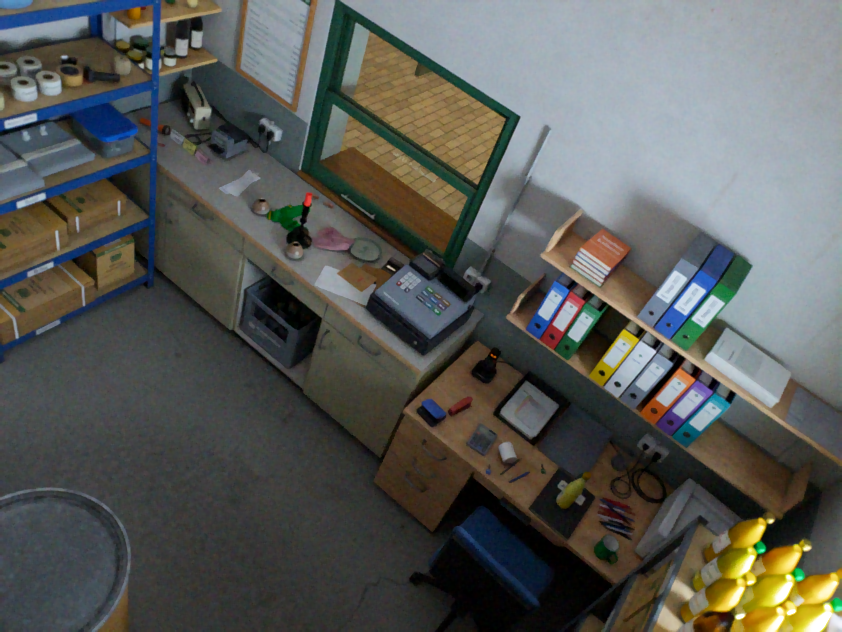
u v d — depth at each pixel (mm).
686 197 2686
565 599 3599
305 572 3292
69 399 3542
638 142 2695
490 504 3863
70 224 3525
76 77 2994
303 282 3360
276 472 3607
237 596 3125
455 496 3316
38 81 2891
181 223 3802
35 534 2207
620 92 2646
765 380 2623
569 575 3704
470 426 3252
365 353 3385
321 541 3421
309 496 3569
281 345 3852
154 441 3523
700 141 2558
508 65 2864
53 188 3153
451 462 3211
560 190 2992
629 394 2912
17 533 2194
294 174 3894
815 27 2193
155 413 3633
